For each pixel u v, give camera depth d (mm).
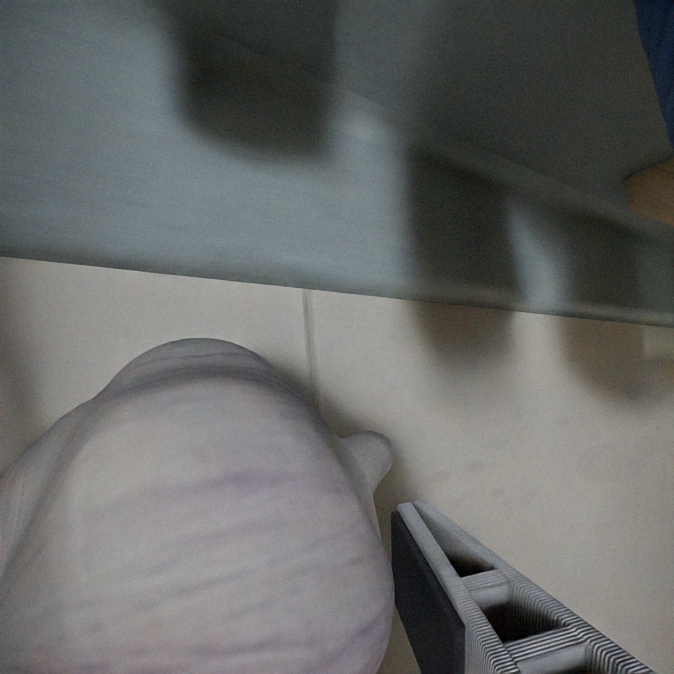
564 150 324
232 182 209
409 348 278
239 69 218
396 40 215
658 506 418
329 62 224
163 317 196
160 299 197
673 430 473
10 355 162
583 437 370
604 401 402
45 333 170
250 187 214
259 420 52
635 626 353
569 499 339
